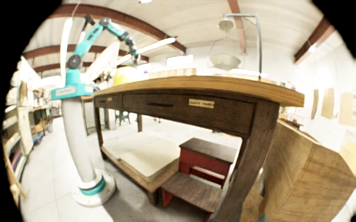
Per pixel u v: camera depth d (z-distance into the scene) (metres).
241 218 0.514
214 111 0.329
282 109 2.004
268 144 0.256
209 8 1.197
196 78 0.266
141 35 2.394
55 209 0.301
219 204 0.794
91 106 1.758
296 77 1.987
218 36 2.373
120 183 0.886
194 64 3.671
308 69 1.587
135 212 0.640
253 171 0.296
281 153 0.309
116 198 0.713
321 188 0.115
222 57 0.638
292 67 1.949
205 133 2.652
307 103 1.998
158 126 2.884
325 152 0.110
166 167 0.878
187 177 0.765
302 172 0.153
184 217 0.667
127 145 1.156
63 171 0.728
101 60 2.015
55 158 0.845
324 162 0.112
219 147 0.758
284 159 0.271
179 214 0.690
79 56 0.351
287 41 1.297
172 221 0.625
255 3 0.650
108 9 0.779
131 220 0.567
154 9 1.241
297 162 0.184
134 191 0.836
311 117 1.919
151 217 0.630
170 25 1.988
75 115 0.475
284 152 0.285
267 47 2.092
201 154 0.669
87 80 3.086
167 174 0.846
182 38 2.767
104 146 1.051
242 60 2.797
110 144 1.119
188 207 0.759
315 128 1.692
